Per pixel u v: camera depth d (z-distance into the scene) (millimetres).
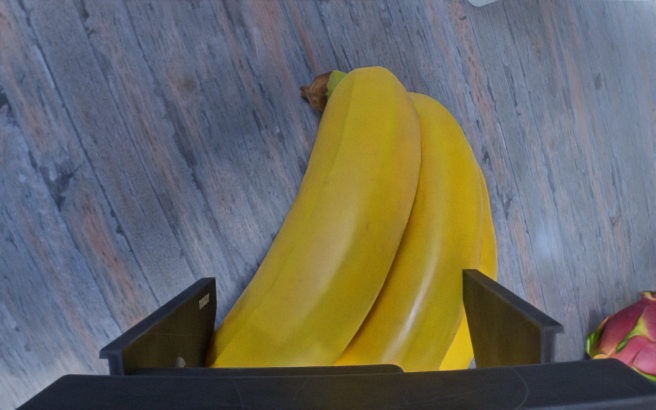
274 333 151
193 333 148
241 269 233
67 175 190
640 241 448
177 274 217
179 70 213
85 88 192
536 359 108
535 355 108
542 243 358
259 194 236
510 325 126
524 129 341
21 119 180
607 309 419
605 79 401
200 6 216
